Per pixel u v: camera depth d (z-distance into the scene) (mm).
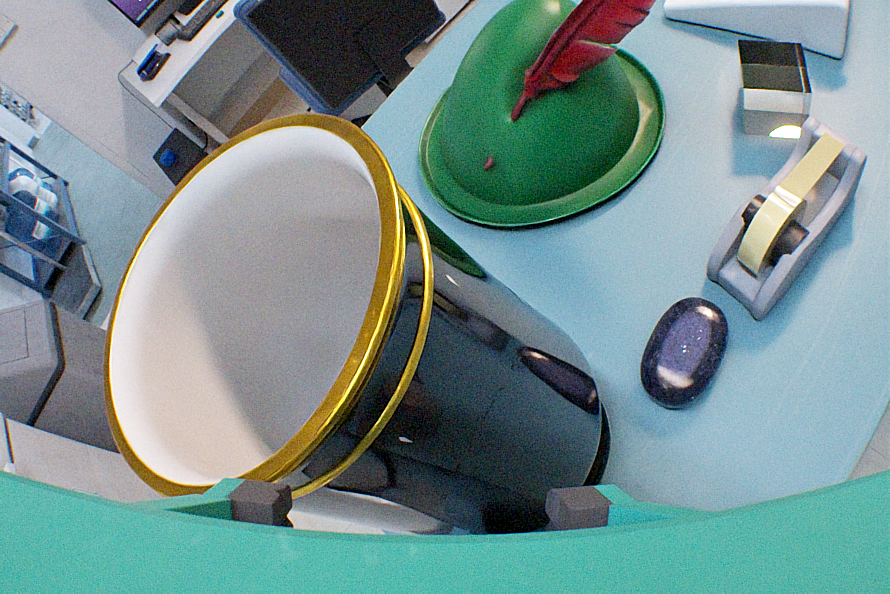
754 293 328
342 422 118
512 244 459
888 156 324
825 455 277
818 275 327
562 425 226
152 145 2095
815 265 331
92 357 1496
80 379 1382
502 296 201
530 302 430
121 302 171
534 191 451
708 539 52
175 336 190
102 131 1892
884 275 298
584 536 57
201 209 186
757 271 316
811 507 55
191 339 198
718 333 326
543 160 427
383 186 131
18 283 2649
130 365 165
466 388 157
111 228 2798
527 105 405
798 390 305
